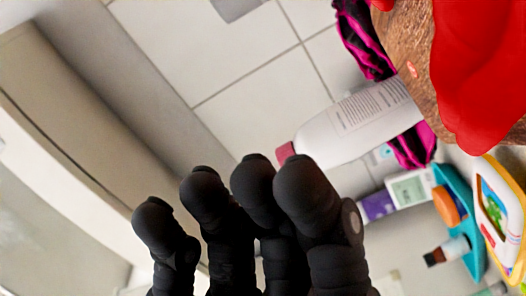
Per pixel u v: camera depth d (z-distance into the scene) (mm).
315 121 238
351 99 232
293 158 76
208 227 89
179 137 519
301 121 508
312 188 69
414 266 496
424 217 552
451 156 342
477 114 72
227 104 479
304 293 83
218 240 93
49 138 333
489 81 54
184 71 440
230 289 88
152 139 517
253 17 402
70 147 358
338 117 224
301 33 419
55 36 392
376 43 226
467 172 306
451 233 452
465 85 65
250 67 445
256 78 456
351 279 70
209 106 478
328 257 72
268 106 486
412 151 299
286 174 70
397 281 494
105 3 368
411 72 174
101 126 433
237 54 432
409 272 494
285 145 247
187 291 92
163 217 83
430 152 314
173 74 442
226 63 439
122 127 480
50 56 384
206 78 450
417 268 490
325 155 223
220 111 485
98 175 384
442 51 53
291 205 70
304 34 420
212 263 92
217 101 474
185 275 90
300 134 240
